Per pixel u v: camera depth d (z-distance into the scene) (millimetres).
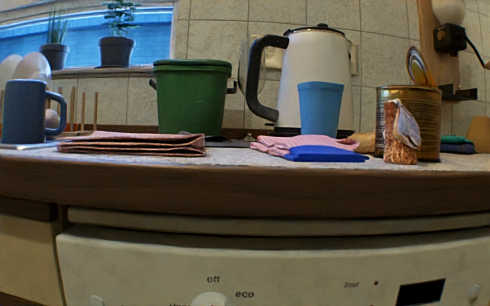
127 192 245
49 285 269
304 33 592
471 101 863
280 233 292
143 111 833
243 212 249
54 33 898
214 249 263
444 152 578
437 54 823
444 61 825
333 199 251
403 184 252
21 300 268
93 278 256
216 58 831
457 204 256
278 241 289
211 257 258
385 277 265
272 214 250
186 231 289
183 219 289
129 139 317
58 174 242
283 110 611
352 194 251
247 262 260
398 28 842
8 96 403
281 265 261
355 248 271
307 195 250
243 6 825
